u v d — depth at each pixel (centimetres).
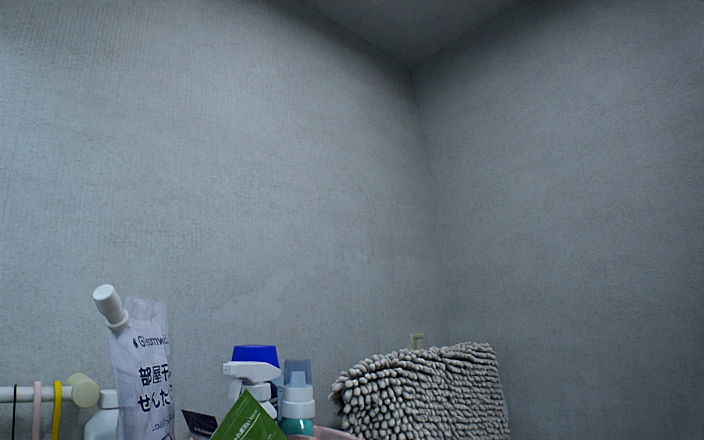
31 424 50.9
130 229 65.7
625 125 74.4
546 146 91.3
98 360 58.1
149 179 69.6
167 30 79.2
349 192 98.5
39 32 64.0
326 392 80.4
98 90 67.9
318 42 107.3
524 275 93.5
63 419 53.3
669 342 63.0
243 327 73.1
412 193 115.6
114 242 63.7
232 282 74.0
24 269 55.3
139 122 71.0
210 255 72.8
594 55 80.8
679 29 64.4
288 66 97.2
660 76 68.0
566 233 85.0
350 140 103.9
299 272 83.4
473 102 112.1
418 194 117.6
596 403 73.3
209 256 72.6
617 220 74.9
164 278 67.0
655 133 68.8
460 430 71.9
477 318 104.0
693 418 57.0
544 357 85.6
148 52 75.4
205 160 76.9
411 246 109.0
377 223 102.2
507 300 96.8
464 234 111.4
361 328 90.2
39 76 62.5
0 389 45.0
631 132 73.2
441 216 119.5
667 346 63.2
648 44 70.0
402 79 130.5
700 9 60.7
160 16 79.1
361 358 88.2
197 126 77.7
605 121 78.4
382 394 65.2
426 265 111.5
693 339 59.4
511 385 91.8
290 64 97.9
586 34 82.5
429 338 105.0
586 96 82.5
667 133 66.7
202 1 86.7
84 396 49.1
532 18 95.4
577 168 83.8
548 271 88.0
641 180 71.0
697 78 61.7
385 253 101.3
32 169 59.0
